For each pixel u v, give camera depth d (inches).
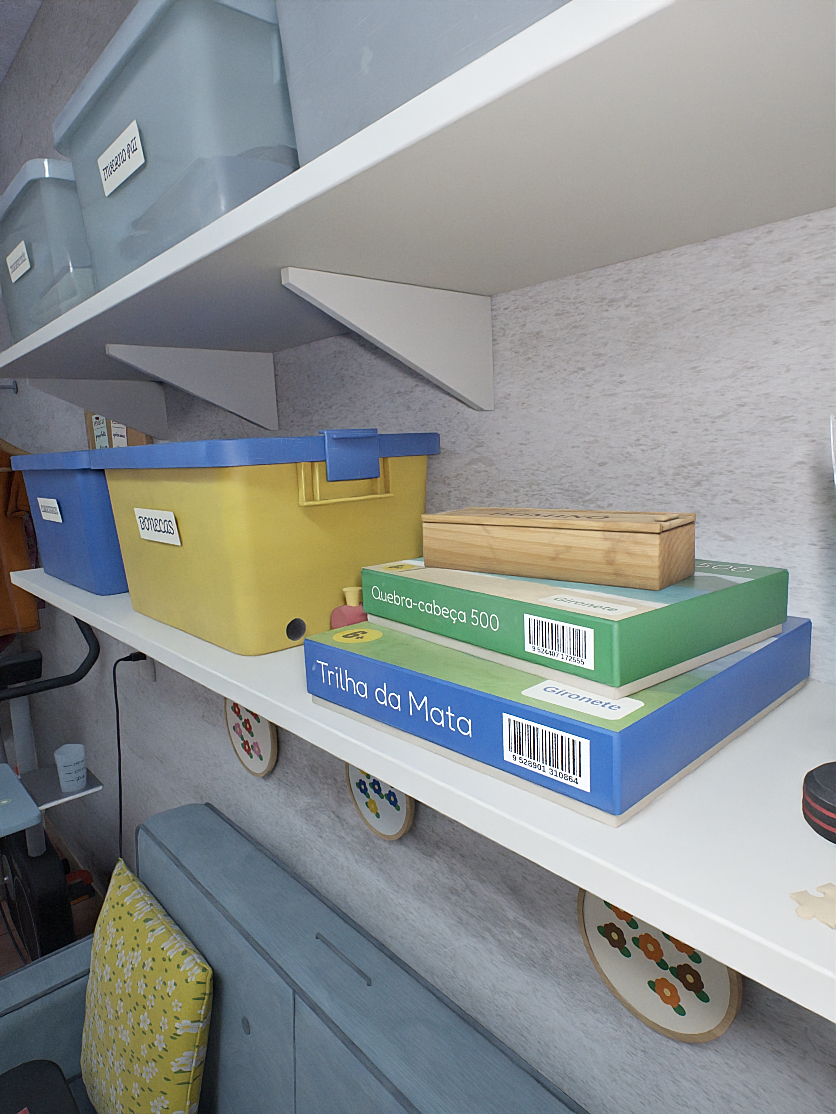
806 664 20.10
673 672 15.83
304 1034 34.33
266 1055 37.75
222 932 41.11
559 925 30.47
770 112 12.93
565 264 23.56
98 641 76.18
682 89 11.91
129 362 36.00
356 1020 32.83
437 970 37.90
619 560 17.23
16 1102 43.35
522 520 18.90
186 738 61.73
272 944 38.22
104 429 64.79
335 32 16.64
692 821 13.67
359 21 15.97
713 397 22.05
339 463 26.02
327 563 27.34
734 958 10.80
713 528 22.67
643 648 14.84
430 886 37.27
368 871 41.81
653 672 15.16
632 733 13.39
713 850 12.70
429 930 37.93
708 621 16.33
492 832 14.62
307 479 26.15
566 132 13.37
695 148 14.41
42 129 67.51
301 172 16.35
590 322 25.01
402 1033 31.95
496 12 13.24
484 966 34.80
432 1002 33.99
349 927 39.73
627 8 9.93
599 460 25.55
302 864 48.24
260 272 22.75
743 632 17.40
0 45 68.61
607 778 13.34
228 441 23.52
